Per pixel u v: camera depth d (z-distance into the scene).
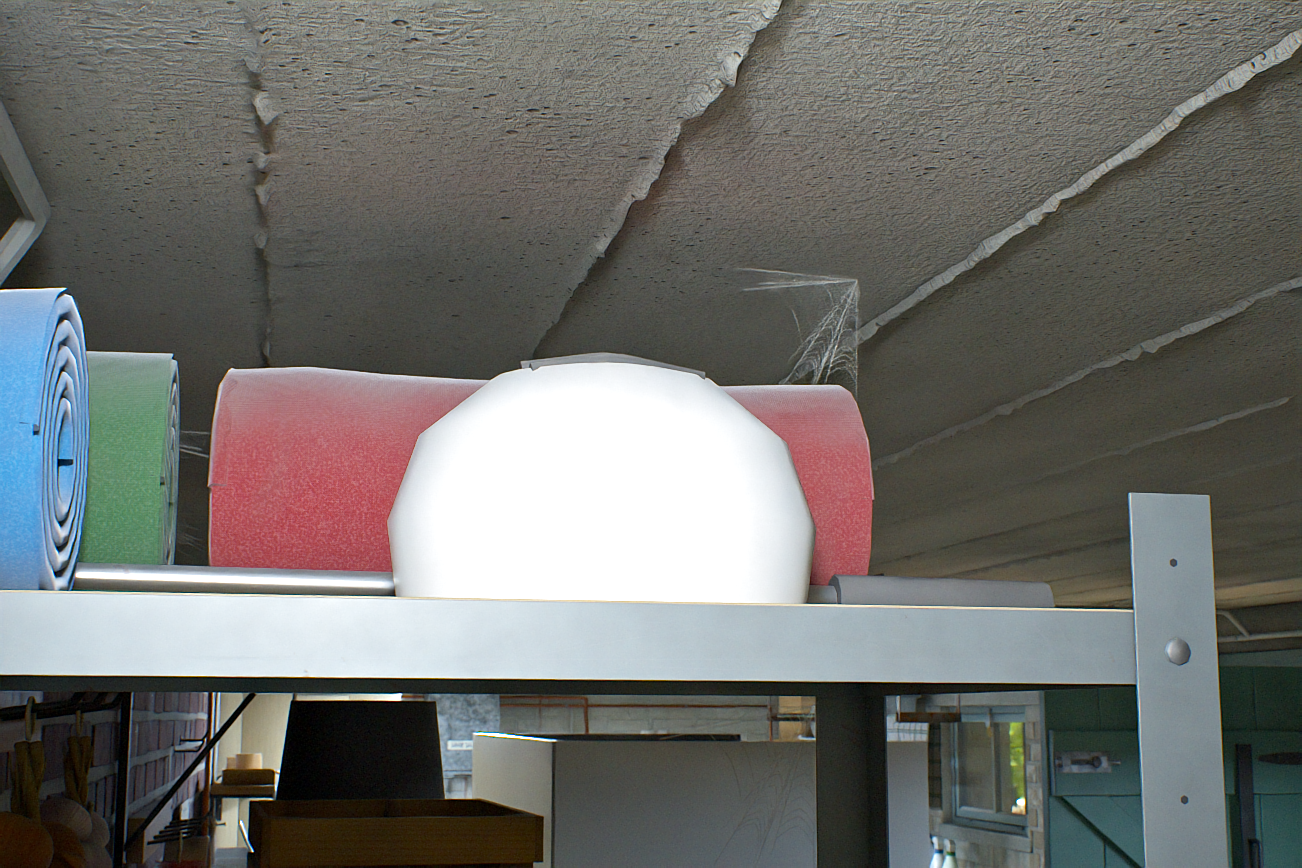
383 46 0.765
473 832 1.661
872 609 0.710
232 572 0.839
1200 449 1.914
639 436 0.729
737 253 1.115
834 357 1.405
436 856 1.649
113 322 1.302
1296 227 1.051
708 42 0.762
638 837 3.546
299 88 0.815
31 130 0.876
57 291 0.730
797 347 1.401
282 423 0.927
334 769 2.081
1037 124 0.872
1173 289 1.204
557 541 0.712
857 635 0.707
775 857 3.596
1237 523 2.640
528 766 3.890
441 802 2.020
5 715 1.167
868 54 0.779
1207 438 1.837
